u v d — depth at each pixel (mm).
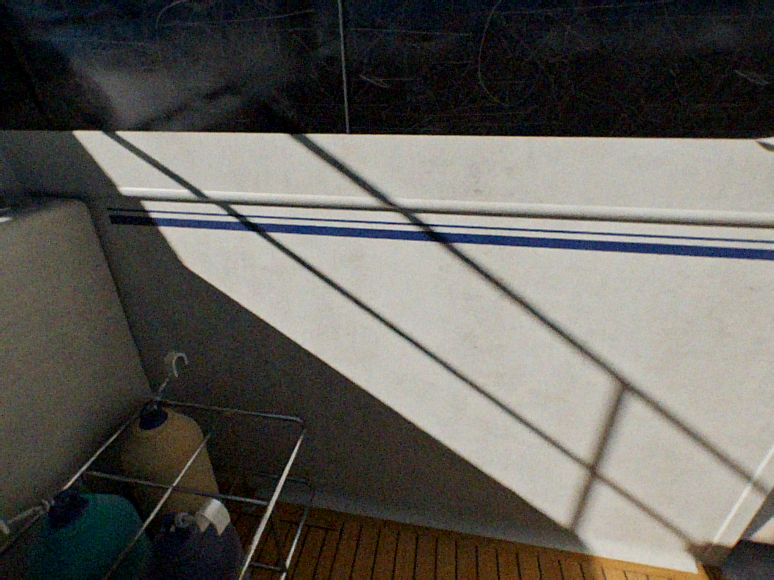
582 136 639
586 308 796
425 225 778
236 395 1093
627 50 570
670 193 658
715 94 579
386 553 1084
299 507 1209
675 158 629
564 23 566
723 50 551
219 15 638
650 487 976
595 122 625
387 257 825
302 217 818
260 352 1006
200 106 723
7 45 726
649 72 579
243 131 734
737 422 851
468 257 793
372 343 931
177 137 760
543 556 1079
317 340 956
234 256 891
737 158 614
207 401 1126
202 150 765
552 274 777
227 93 702
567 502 1050
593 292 779
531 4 561
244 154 754
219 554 700
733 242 693
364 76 649
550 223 734
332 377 1001
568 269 767
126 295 1001
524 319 832
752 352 776
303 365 1000
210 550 691
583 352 842
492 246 774
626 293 768
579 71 593
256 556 1083
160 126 758
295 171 754
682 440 897
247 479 1258
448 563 1060
